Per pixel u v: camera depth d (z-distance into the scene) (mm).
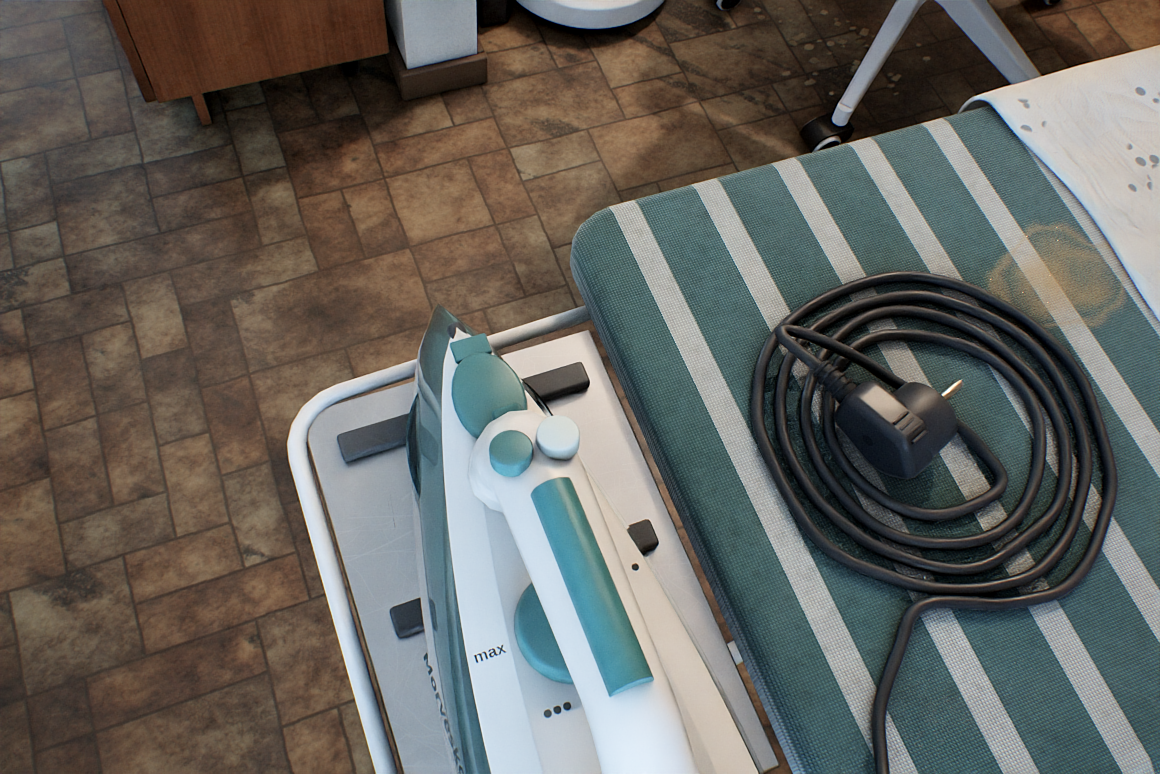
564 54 1827
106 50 1746
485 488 389
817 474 501
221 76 1615
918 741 446
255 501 1402
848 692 454
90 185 1617
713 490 493
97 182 1621
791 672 456
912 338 537
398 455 506
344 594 469
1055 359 543
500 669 381
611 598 324
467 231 1635
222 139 1679
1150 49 653
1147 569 492
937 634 469
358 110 1730
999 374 536
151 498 1393
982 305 555
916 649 465
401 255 1604
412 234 1624
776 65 1856
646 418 514
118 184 1622
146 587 1337
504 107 1759
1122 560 493
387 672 458
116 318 1513
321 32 1612
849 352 518
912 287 557
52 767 1231
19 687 1269
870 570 475
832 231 570
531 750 367
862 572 476
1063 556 492
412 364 531
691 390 517
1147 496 510
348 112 1727
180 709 1272
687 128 1771
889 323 545
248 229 1603
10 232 1566
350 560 480
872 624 469
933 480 505
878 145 602
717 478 496
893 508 491
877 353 536
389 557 482
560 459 354
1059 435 517
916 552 487
